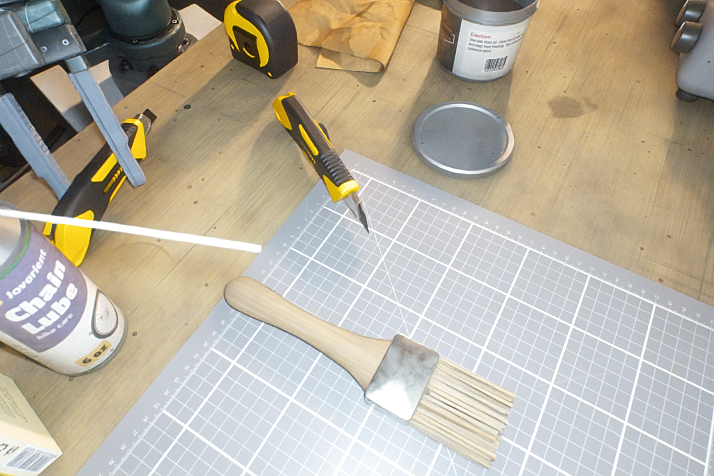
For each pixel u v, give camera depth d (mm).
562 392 314
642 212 403
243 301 339
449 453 293
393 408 292
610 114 473
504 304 350
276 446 295
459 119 457
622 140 452
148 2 629
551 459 291
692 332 338
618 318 344
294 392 314
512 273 365
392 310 348
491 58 473
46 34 322
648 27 558
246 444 296
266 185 420
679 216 401
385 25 526
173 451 293
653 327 340
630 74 509
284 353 329
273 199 411
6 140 1029
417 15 572
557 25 561
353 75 507
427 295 355
